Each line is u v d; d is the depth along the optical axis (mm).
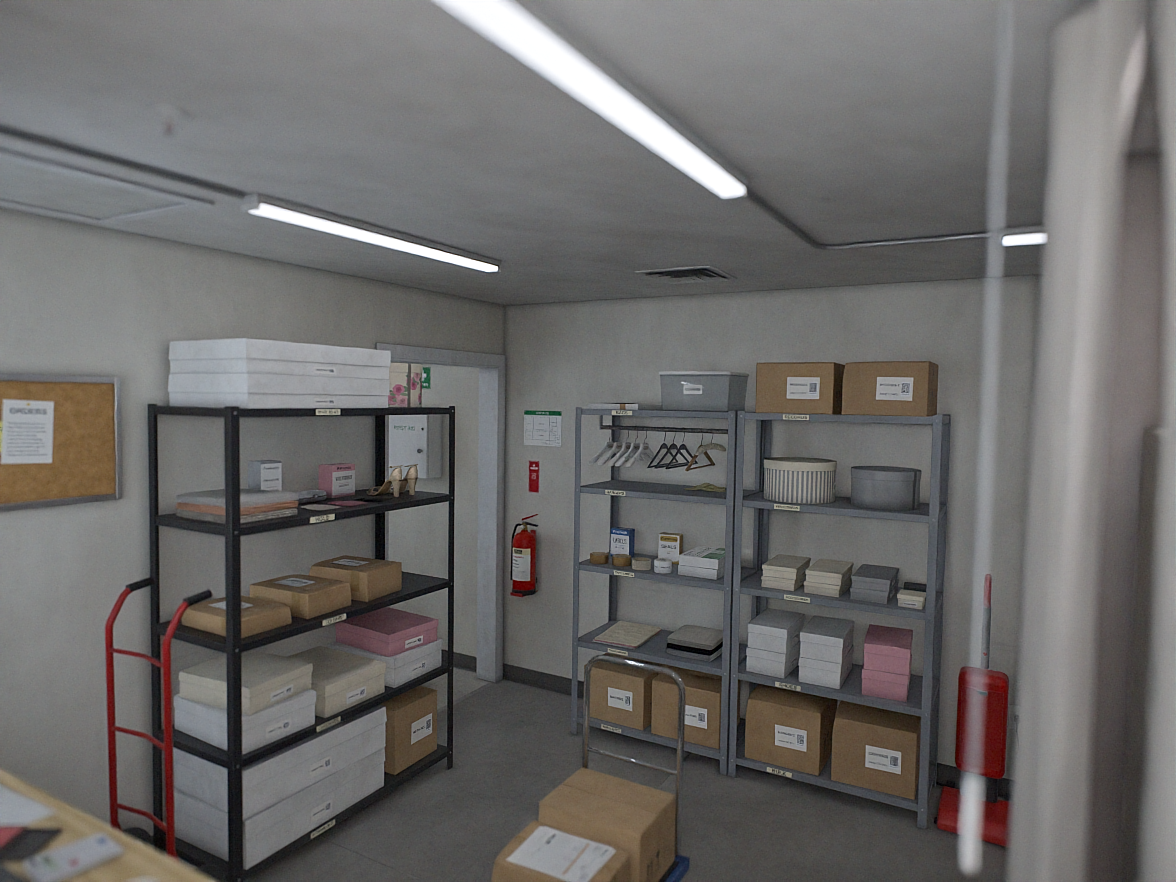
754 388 4065
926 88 1412
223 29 1227
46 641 2622
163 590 2976
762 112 1543
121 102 1544
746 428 4095
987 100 1464
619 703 4059
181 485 3024
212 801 2856
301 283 3486
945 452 3598
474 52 1295
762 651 3664
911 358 3674
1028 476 3449
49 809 1744
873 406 3366
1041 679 1088
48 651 2629
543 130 1667
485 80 1409
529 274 3612
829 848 3133
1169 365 839
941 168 1890
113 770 2733
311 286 3535
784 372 3555
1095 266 905
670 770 2782
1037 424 1294
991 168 1883
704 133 1669
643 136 1561
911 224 2483
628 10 1147
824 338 3874
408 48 1284
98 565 2762
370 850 3068
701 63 1323
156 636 2906
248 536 3296
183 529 2803
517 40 1150
